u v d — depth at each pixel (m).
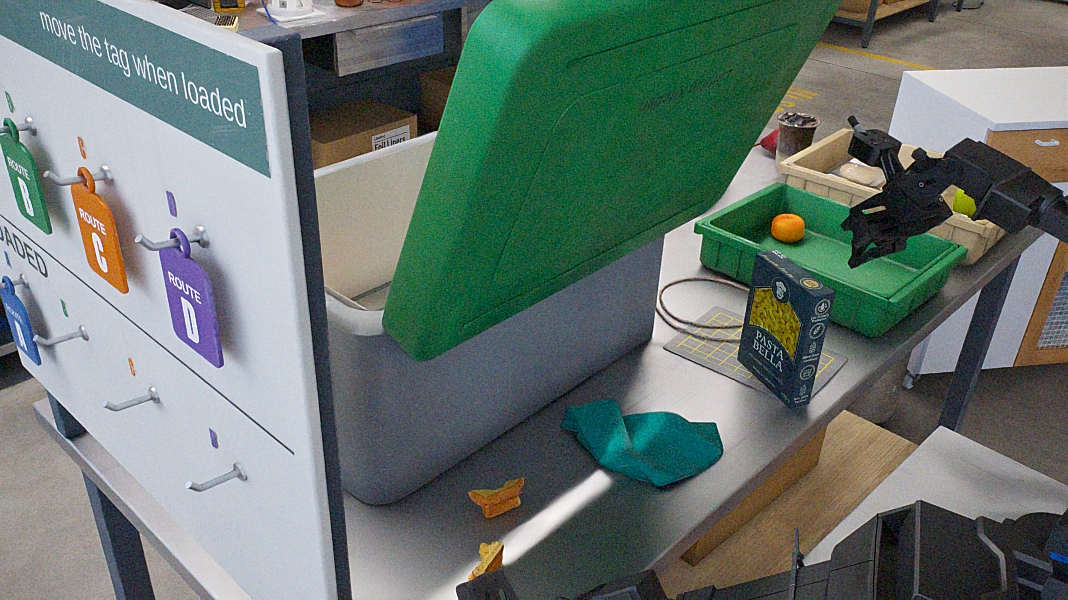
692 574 1.960
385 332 1.023
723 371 1.423
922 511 0.614
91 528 2.267
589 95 0.817
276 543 0.794
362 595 1.028
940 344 2.749
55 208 0.889
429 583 1.046
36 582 2.119
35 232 0.962
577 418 1.281
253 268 0.638
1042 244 2.624
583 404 1.298
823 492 2.194
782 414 1.339
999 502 1.286
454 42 4.379
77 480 2.410
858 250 1.188
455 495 1.170
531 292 1.055
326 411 0.711
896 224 1.107
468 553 1.087
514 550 1.093
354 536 1.104
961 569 0.576
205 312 0.673
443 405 1.148
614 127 0.901
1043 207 0.970
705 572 1.966
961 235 1.722
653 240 1.250
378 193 1.460
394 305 0.938
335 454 0.737
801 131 2.053
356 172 1.410
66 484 2.396
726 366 1.435
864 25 6.270
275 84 0.541
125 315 0.857
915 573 0.568
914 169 1.069
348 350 1.037
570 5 0.734
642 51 0.834
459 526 1.124
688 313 1.574
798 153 1.968
